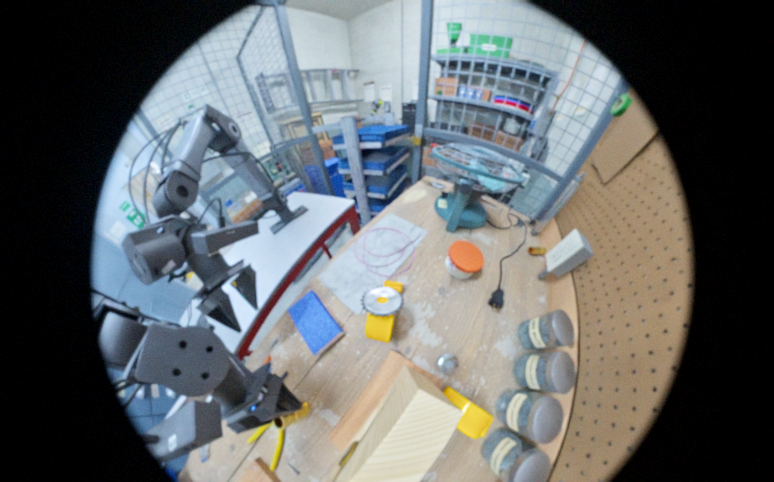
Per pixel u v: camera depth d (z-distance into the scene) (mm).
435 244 392
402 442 65
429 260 363
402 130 808
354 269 352
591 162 163
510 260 360
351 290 321
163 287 492
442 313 290
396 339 265
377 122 1720
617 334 73
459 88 817
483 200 535
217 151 153
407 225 432
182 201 85
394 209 485
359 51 786
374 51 764
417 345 258
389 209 486
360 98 1442
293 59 289
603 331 99
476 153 265
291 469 109
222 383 79
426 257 369
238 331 177
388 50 726
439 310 294
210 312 137
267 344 250
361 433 133
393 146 1063
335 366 237
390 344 261
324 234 467
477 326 270
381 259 366
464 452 138
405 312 294
